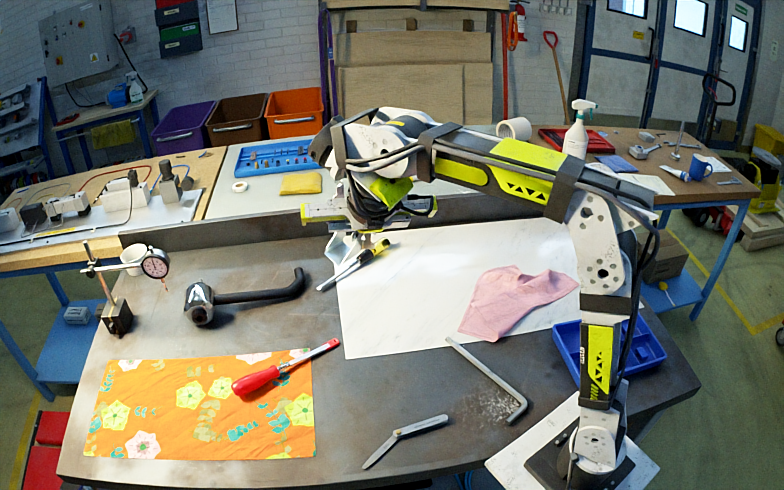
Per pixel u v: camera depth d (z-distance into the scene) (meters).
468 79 3.144
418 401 0.737
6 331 1.377
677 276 2.015
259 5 2.773
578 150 1.455
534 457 0.587
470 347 0.830
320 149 0.504
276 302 0.944
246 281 1.001
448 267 1.022
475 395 0.740
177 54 2.835
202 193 1.389
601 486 0.526
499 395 0.736
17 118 2.509
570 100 3.542
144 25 2.672
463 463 0.634
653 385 0.708
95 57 2.523
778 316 1.883
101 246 1.169
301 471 0.630
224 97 3.171
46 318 2.113
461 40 3.042
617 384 0.452
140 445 0.645
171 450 0.645
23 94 2.523
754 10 2.873
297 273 0.988
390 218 0.597
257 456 0.649
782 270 2.236
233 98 3.147
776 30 2.994
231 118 3.237
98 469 0.592
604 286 0.372
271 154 1.594
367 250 1.035
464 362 0.801
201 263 1.059
